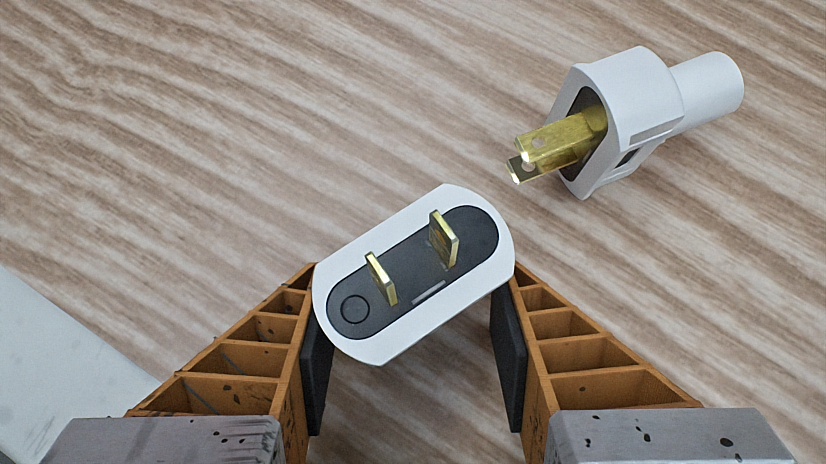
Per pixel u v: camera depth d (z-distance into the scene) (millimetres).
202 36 166
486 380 136
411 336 101
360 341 101
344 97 159
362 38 165
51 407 138
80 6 170
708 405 133
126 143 156
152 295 143
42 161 155
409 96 159
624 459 72
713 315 140
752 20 164
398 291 104
